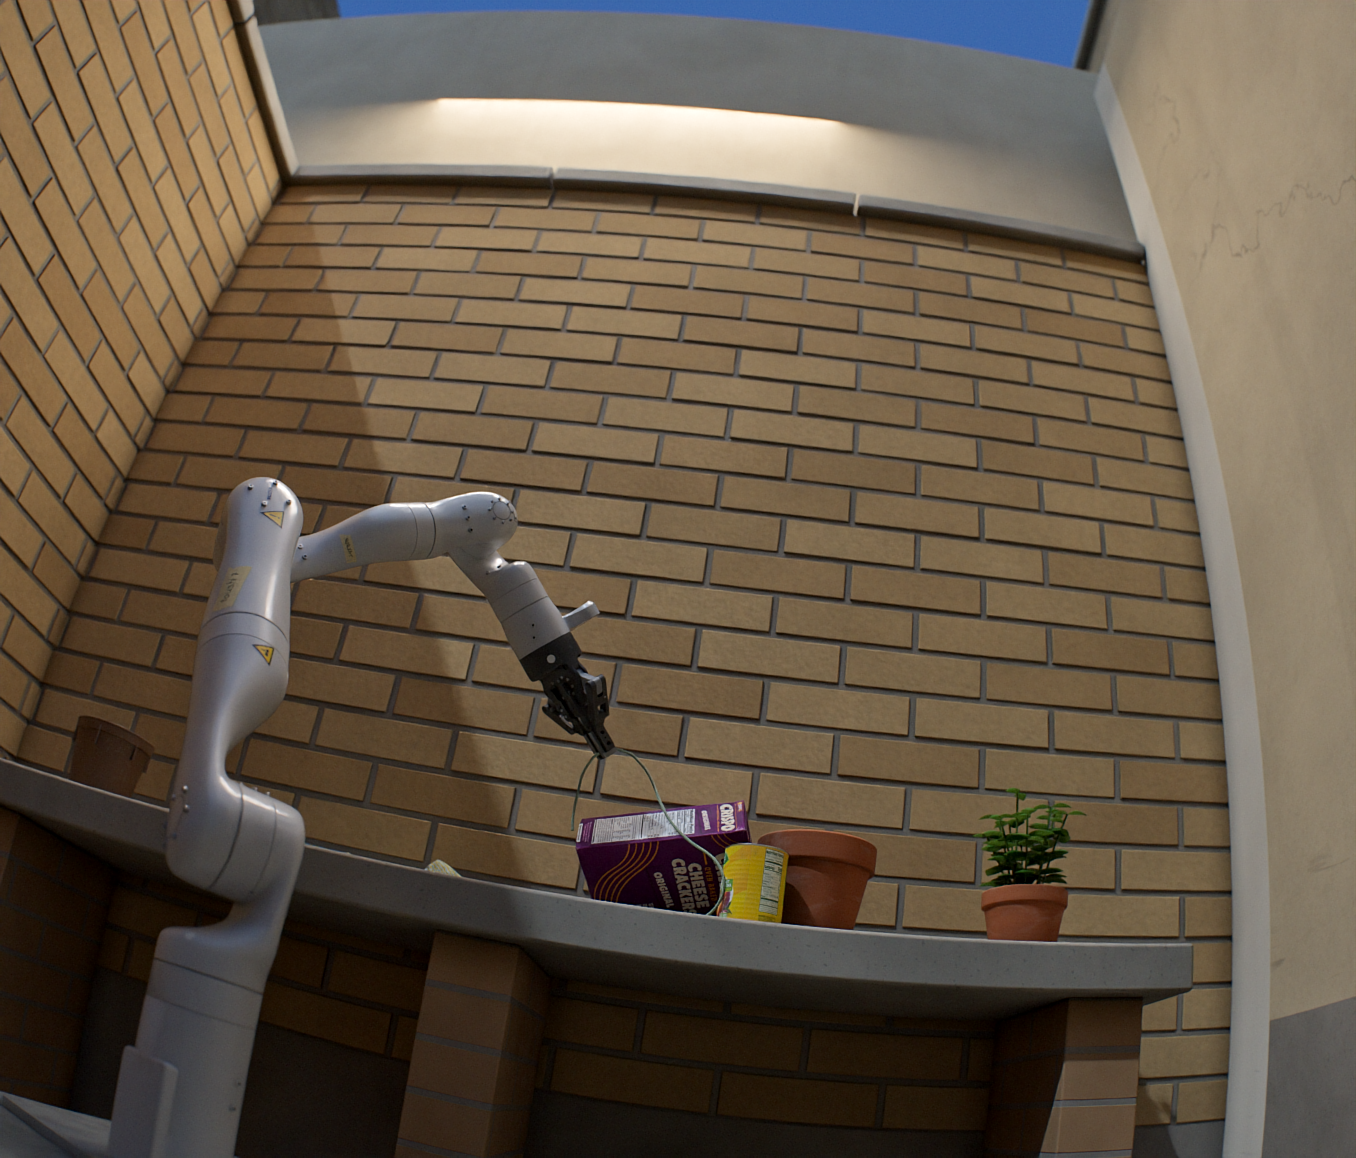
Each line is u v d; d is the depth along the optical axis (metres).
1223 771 1.464
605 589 1.639
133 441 1.776
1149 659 1.571
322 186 2.201
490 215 2.119
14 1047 1.040
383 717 1.523
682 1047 1.270
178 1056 0.588
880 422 1.819
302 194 2.189
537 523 1.704
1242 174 1.533
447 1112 0.957
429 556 1.196
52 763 1.454
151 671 1.553
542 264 2.033
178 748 1.481
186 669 1.553
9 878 1.075
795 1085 1.240
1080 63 5.583
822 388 1.862
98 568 1.653
